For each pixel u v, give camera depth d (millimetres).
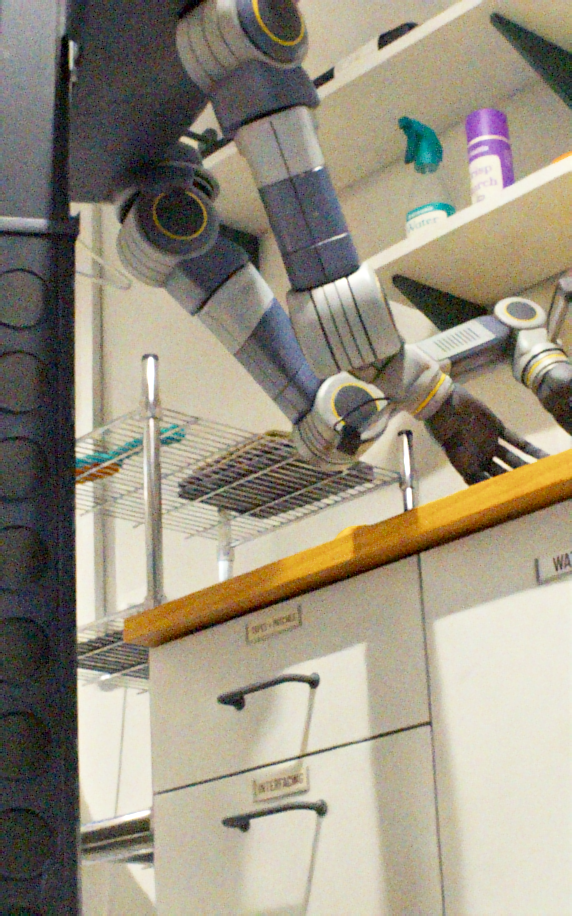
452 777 1858
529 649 1817
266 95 1717
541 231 2607
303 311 1694
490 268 2713
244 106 1731
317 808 1983
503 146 2705
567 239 2634
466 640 1883
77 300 3729
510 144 2731
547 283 2757
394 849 1898
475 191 2693
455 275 2730
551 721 1776
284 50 1731
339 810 1971
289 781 2039
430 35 2720
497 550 1877
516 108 2882
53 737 1618
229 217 3237
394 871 1892
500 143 2704
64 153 1844
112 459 2701
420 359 2009
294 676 2021
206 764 2154
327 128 2965
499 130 2713
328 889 1959
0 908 1555
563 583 1801
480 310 2825
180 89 1963
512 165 2711
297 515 3081
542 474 1809
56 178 1832
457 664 1886
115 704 3356
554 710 1776
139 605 2426
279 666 2092
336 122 2948
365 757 1958
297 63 1753
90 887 3304
